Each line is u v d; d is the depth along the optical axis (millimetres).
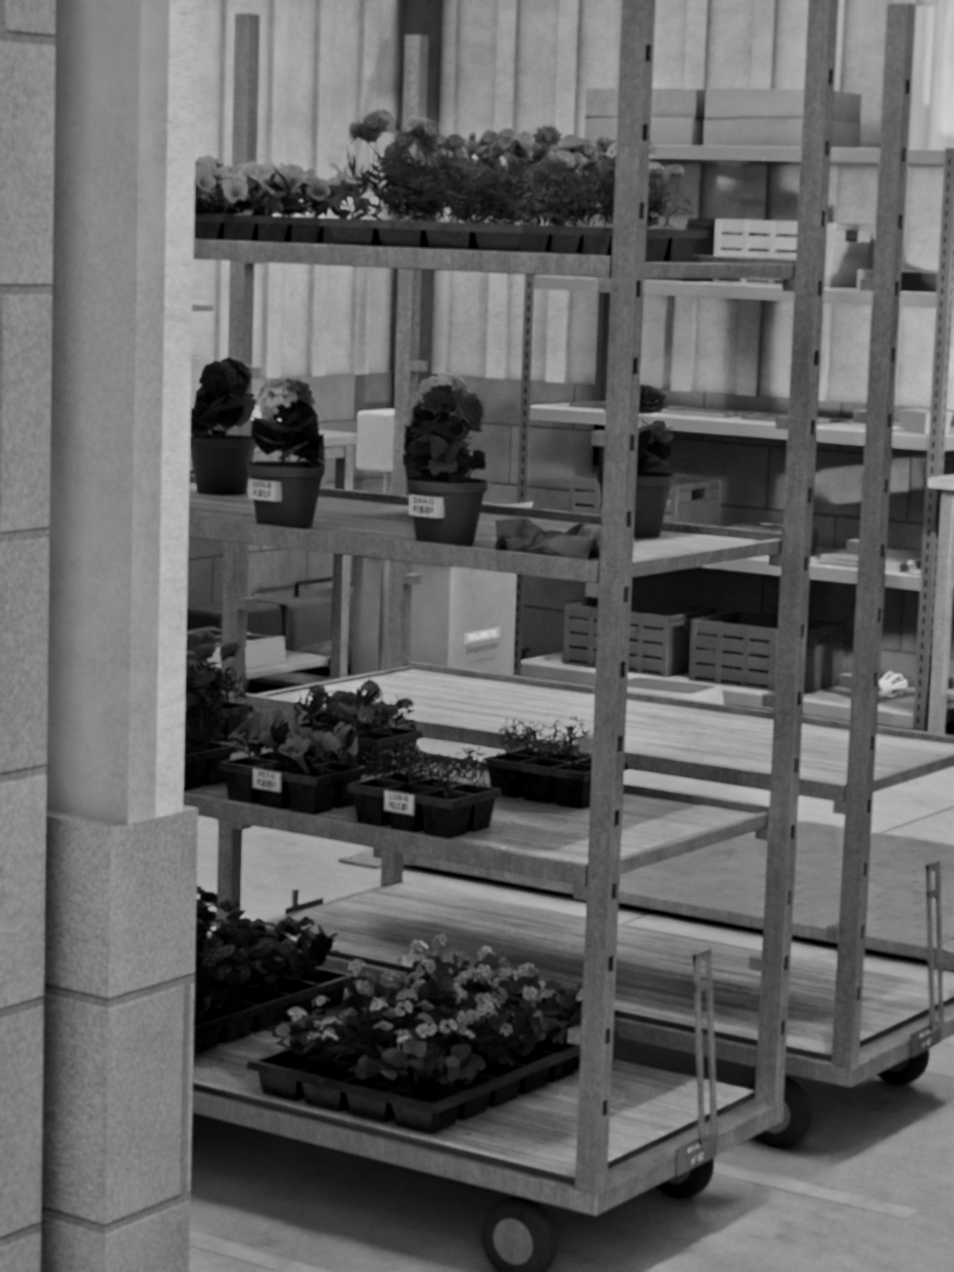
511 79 9906
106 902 2553
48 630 2589
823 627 9146
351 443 8541
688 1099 4508
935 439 8606
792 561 4414
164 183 2507
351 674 8797
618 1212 4544
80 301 2528
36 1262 2597
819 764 4950
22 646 2494
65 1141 2611
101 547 2543
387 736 4763
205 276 9305
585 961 4060
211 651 4928
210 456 4865
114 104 2484
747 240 8977
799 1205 4605
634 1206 4575
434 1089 4367
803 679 4453
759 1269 4316
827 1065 4771
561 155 4142
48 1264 2639
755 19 9359
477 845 4152
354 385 10003
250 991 4830
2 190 2413
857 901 4709
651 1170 4214
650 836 4320
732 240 9004
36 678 2513
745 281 8996
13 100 2412
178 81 2507
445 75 10056
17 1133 2557
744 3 9400
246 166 4755
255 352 9562
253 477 4386
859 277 8834
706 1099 4511
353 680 5681
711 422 9032
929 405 9176
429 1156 4250
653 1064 5354
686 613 9374
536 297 9964
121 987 2576
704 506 9397
